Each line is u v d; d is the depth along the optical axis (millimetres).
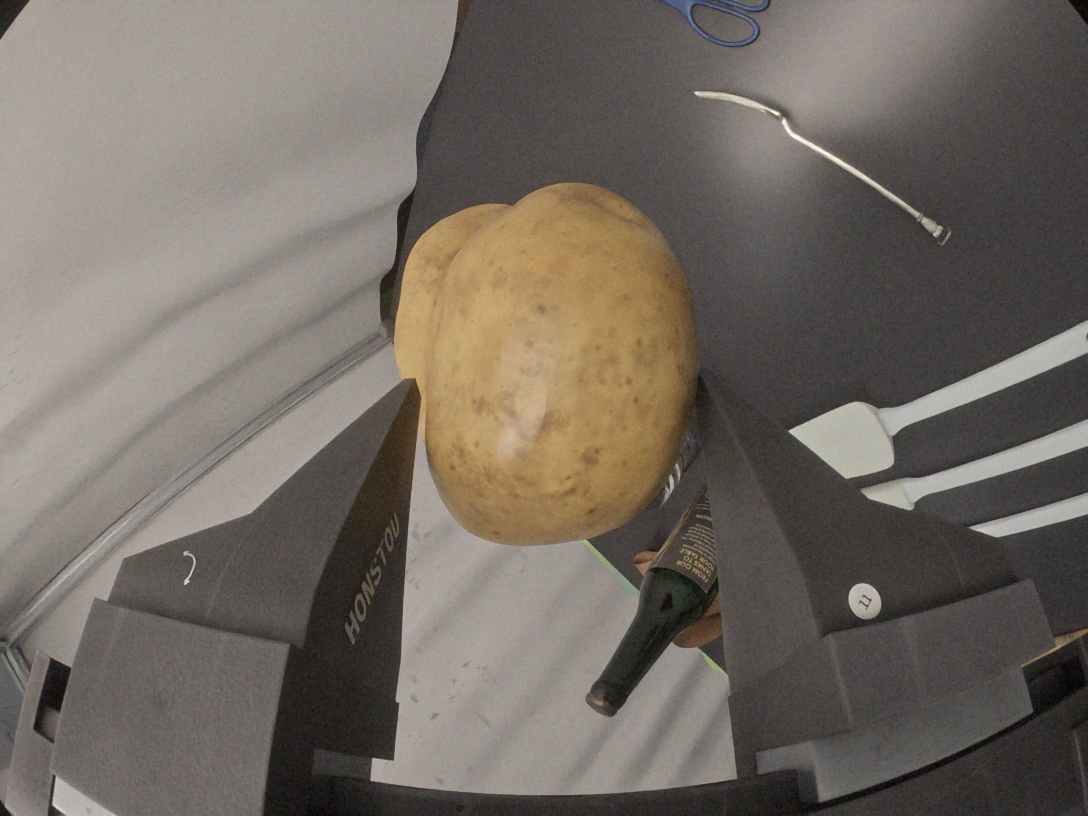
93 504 370
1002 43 111
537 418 69
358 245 472
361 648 62
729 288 310
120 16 116
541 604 598
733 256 294
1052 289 161
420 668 517
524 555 635
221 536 58
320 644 50
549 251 69
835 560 51
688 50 223
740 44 201
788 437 74
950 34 128
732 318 322
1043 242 153
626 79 259
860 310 256
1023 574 248
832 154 213
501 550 614
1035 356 181
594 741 540
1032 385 195
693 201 288
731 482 76
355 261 484
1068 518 199
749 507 68
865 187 212
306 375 589
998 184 157
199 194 256
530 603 596
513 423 71
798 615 50
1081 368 164
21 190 129
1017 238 164
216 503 493
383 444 77
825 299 268
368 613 66
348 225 430
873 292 244
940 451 263
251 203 306
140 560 52
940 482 265
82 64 117
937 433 259
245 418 534
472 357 74
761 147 237
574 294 67
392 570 78
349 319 597
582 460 71
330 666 52
